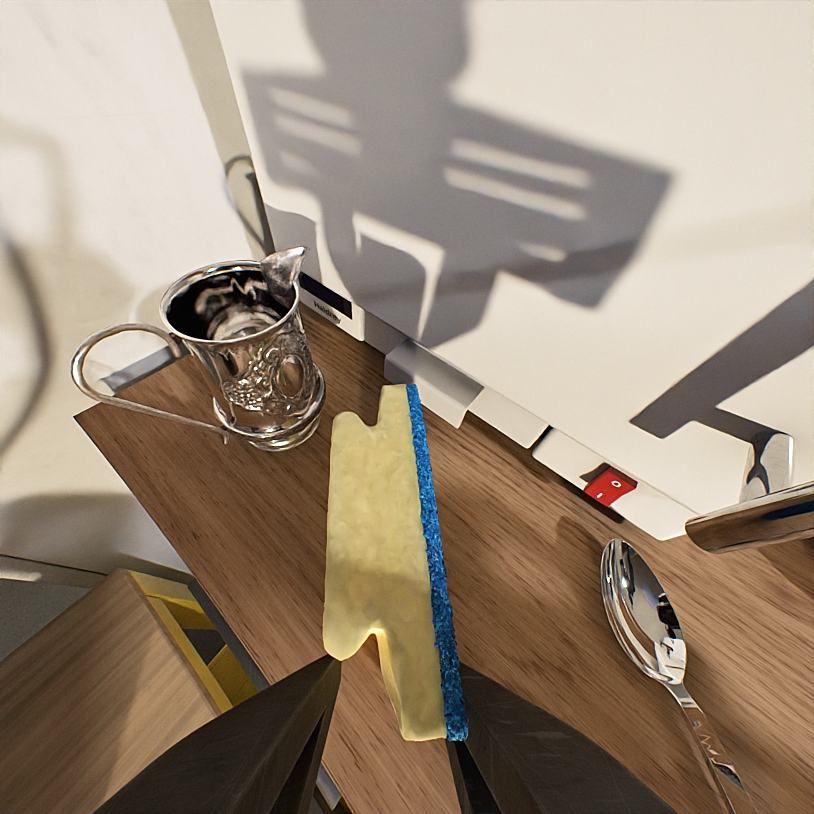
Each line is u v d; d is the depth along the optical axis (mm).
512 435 232
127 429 246
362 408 268
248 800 54
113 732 296
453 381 222
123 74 203
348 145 163
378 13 124
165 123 225
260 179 227
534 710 73
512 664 175
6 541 300
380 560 83
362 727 158
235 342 150
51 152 198
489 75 112
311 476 231
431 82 124
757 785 158
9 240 203
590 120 102
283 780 67
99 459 318
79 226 221
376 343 277
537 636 182
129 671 318
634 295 121
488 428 263
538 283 141
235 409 195
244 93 190
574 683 172
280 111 180
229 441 244
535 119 110
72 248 224
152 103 217
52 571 354
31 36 176
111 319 261
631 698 171
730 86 85
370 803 146
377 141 152
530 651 178
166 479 225
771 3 76
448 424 263
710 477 144
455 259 161
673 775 157
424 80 125
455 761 87
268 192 229
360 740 156
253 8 156
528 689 169
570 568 204
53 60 184
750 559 214
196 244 277
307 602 186
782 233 92
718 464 138
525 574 200
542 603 192
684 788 155
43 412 263
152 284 269
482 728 69
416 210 159
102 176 216
